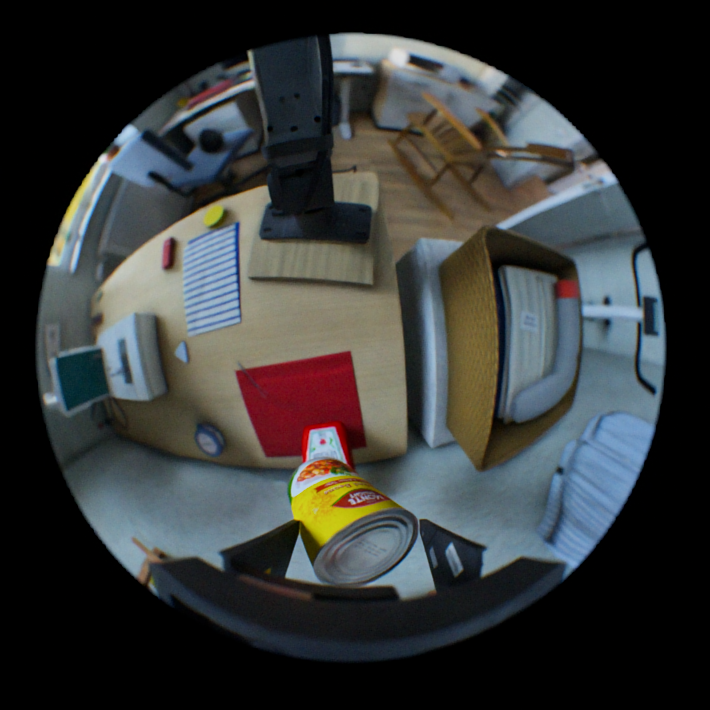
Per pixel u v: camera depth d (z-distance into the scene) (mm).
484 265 168
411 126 545
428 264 294
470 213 975
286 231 248
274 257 262
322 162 105
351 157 868
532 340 240
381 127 787
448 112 288
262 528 185
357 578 55
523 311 228
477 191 870
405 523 79
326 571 52
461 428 269
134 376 210
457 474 266
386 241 284
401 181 920
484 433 199
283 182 123
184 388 293
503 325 265
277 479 313
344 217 251
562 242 597
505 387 265
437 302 304
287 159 97
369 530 69
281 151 87
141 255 234
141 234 410
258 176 843
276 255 262
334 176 258
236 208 253
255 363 298
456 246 296
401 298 454
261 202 256
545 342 242
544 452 208
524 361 244
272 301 286
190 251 254
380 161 884
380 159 881
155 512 119
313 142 84
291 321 293
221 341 288
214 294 274
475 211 973
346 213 250
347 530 65
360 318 299
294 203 146
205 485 254
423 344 362
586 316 295
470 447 234
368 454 336
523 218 524
